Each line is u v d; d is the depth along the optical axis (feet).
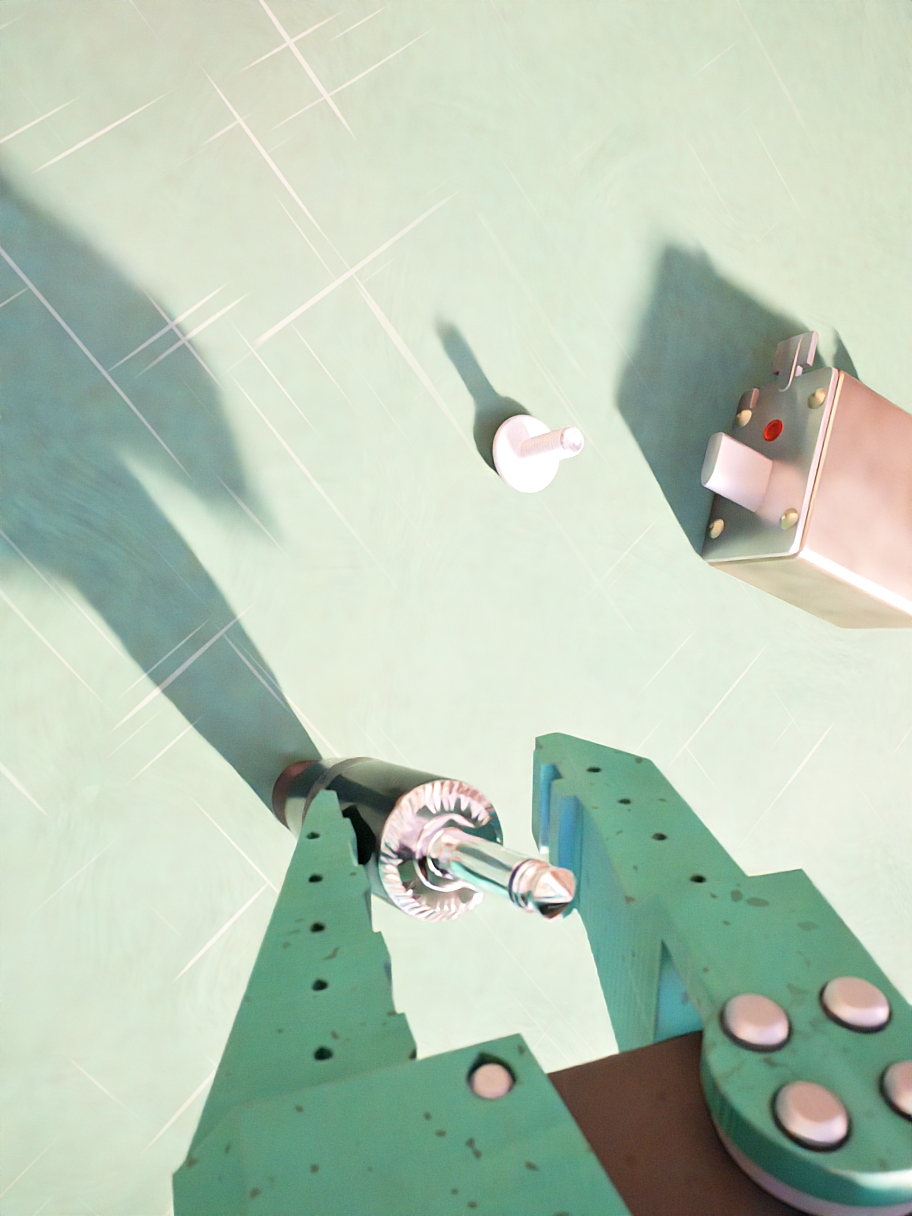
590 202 0.753
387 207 0.673
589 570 0.741
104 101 0.588
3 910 0.548
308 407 0.641
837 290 0.876
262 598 0.623
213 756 0.605
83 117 0.582
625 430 0.761
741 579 0.801
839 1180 0.264
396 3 0.681
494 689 0.699
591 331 0.749
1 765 0.550
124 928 0.577
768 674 0.822
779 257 0.844
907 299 0.920
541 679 0.718
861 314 0.890
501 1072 0.305
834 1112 0.273
